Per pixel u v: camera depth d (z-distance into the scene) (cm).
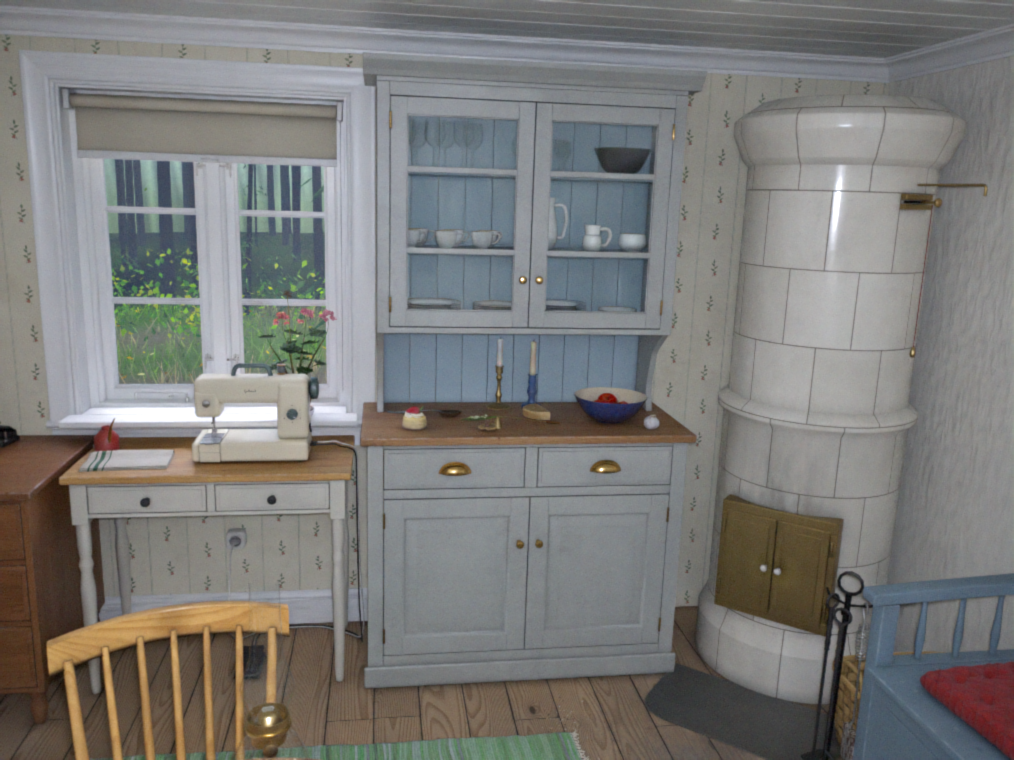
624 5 233.4
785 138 252.0
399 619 277.1
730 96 302.4
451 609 279.1
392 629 277.5
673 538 285.0
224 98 286.9
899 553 303.7
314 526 314.9
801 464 267.3
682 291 315.5
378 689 279.8
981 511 262.3
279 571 316.8
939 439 282.0
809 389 263.1
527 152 266.0
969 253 267.6
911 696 202.2
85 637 147.8
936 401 283.5
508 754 248.3
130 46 271.9
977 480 264.1
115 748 149.6
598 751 251.8
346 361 303.4
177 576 311.7
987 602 259.8
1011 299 249.8
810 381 262.6
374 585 273.5
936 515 283.5
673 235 278.4
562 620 286.0
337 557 273.3
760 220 268.4
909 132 239.8
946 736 187.2
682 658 304.8
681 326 318.4
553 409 303.4
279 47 277.3
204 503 263.2
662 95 268.2
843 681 248.4
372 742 252.6
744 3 225.9
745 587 281.4
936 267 283.5
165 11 259.5
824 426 260.7
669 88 267.3
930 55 280.0
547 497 275.3
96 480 254.7
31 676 250.4
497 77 258.9
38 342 287.3
